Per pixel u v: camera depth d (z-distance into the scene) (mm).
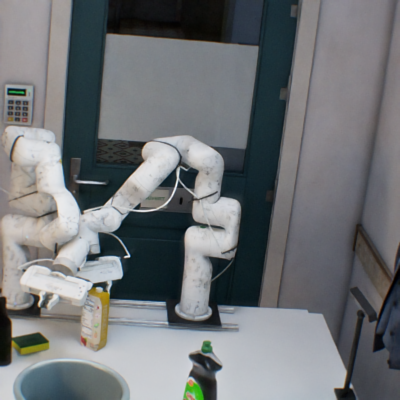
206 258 3216
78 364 2443
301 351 3168
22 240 3089
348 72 3959
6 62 3804
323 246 4236
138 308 3333
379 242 3918
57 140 3929
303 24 3853
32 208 3073
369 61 3950
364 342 4019
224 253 3147
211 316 3279
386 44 3930
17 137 2910
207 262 3206
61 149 3959
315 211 4171
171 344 3123
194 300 3227
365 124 4049
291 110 3980
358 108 4020
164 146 3016
